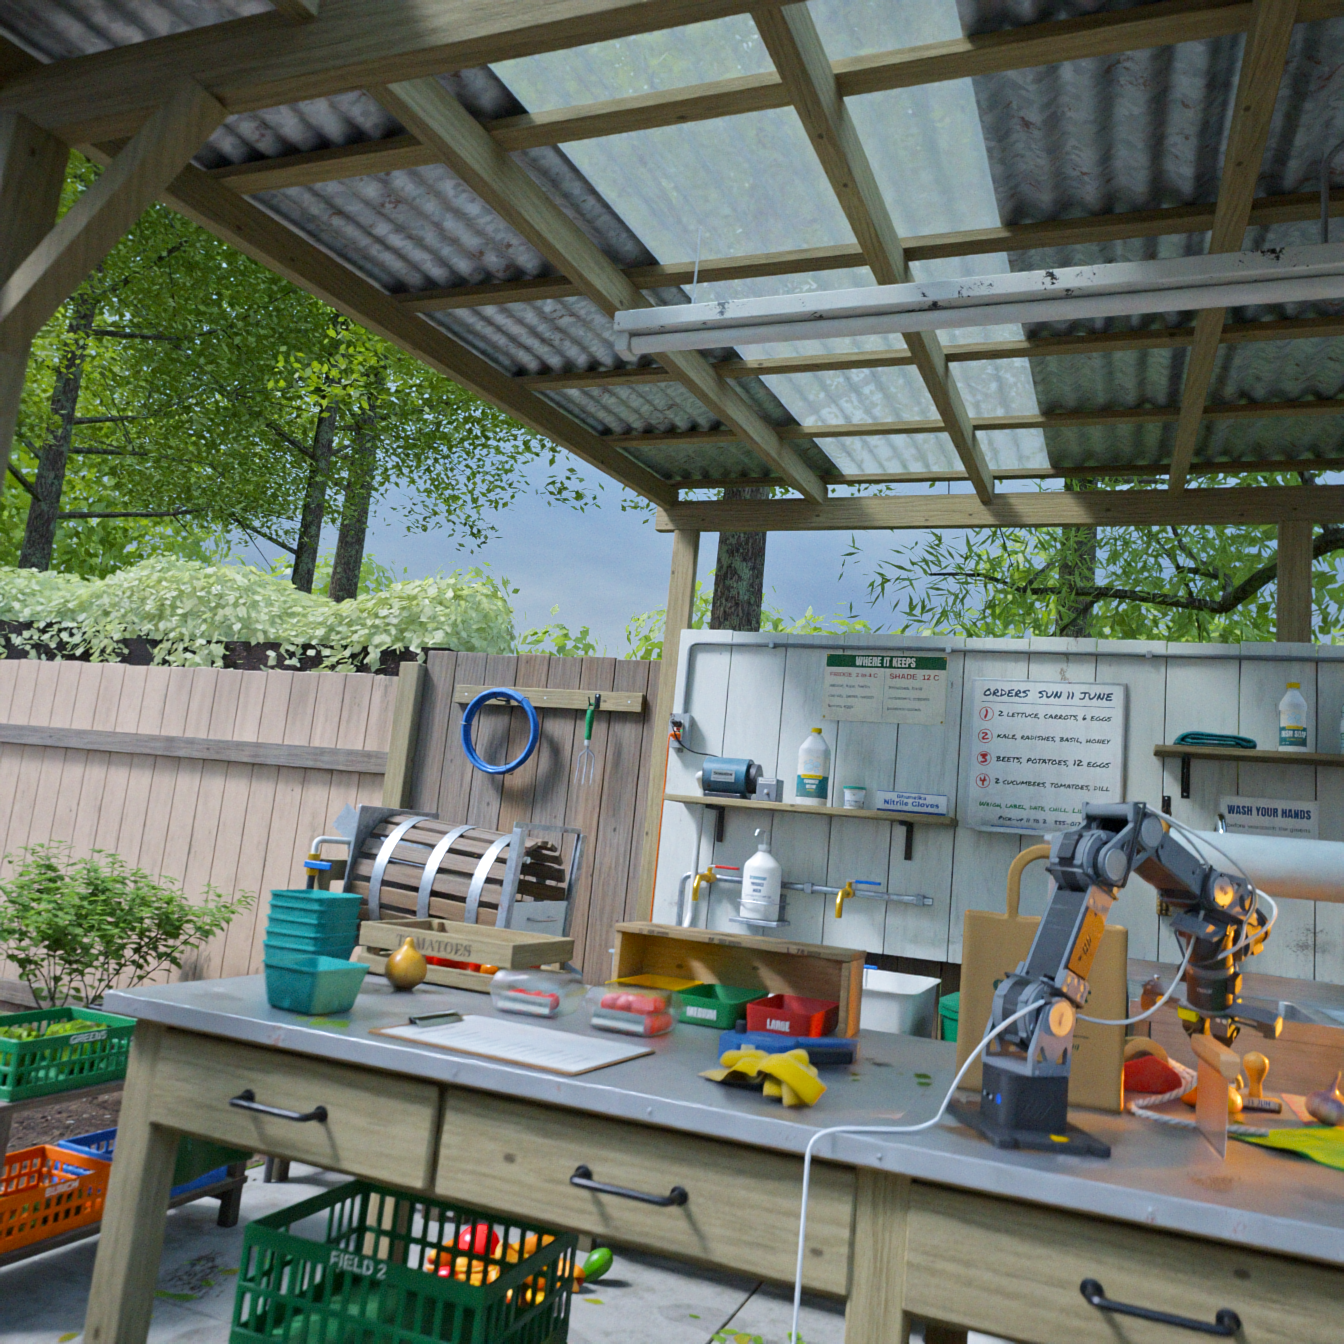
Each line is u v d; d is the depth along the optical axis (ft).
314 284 7.457
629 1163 4.188
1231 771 10.682
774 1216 3.961
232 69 4.789
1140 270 5.219
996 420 10.238
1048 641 11.521
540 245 6.637
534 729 13.576
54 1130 12.320
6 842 17.040
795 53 4.681
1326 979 10.093
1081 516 11.678
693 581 13.240
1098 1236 3.582
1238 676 10.809
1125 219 6.442
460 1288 4.853
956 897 11.396
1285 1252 3.325
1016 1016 4.031
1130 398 9.579
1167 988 4.933
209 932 13.404
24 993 16.159
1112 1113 4.631
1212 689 10.872
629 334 6.245
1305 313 7.781
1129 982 10.229
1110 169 6.111
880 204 6.258
